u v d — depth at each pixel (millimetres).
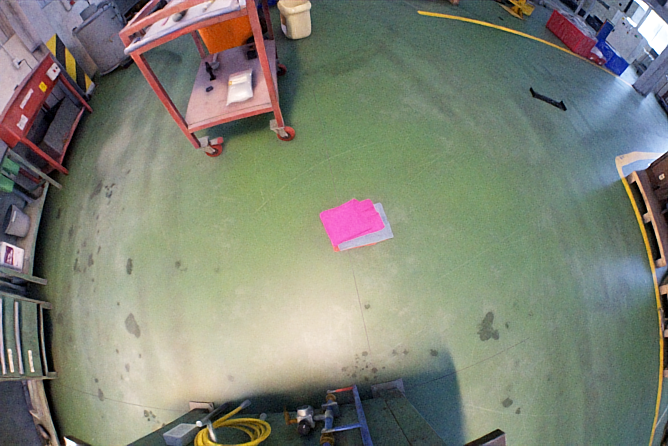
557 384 885
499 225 1192
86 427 685
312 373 960
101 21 1180
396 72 1566
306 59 1604
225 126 1380
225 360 961
